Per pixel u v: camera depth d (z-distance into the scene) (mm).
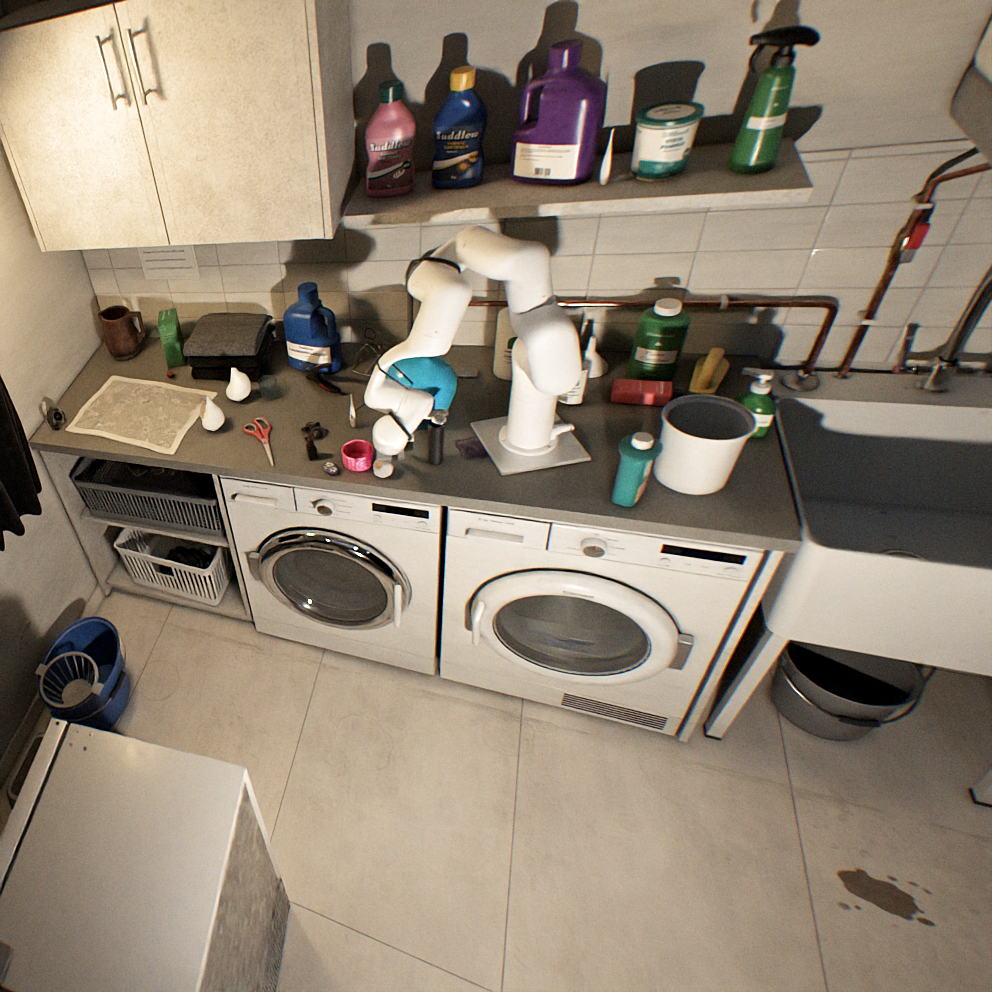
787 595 1510
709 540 1449
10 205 2139
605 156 1478
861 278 1553
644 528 1499
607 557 1621
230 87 1598
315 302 2045
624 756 1945
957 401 1537
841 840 1688
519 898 1776
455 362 2034
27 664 2469
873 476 1688
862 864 1646
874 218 1475
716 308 1721
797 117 1427
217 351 2202
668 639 1653
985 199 1381
